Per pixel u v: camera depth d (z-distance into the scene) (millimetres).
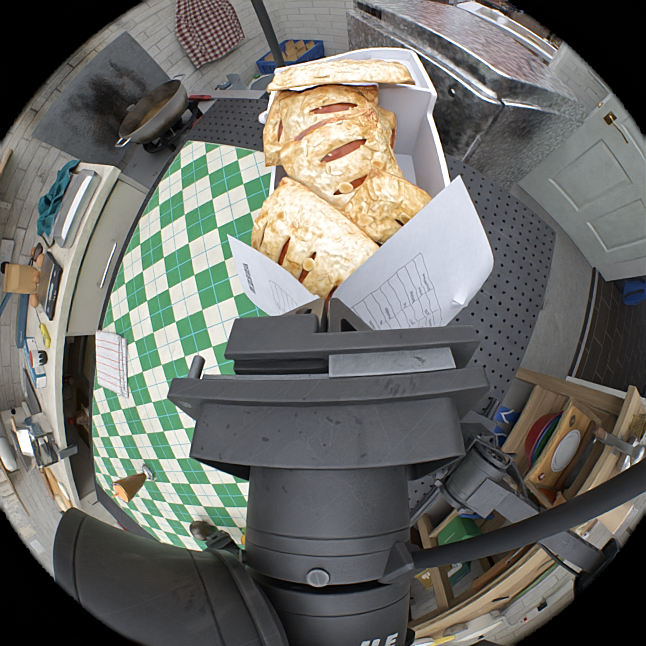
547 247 396
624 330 940
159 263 492
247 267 214
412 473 101
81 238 390
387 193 147
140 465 520
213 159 474
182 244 484
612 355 975
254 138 464
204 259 478
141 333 501
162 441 503
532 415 872
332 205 176
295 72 133
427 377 67
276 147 207
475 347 77
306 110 161
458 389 63
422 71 154
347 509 52
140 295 500
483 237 175
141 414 509
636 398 240
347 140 157
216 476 488
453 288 183
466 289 188
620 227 517
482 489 223
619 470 206
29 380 455
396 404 67
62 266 393
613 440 252
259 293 230
